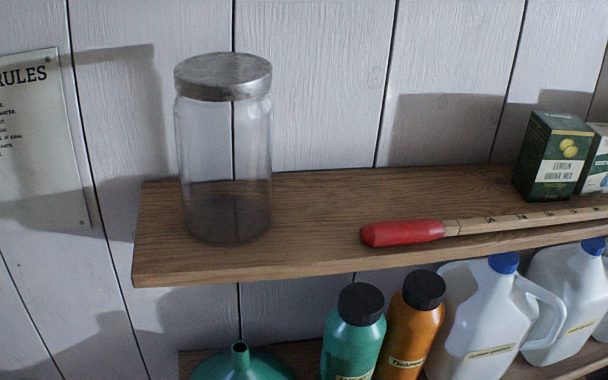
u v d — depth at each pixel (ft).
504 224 1.650
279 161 1.908
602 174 1.877
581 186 1.900
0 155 1.611
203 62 1.365
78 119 1.624
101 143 1.705
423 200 1.826
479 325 2.023
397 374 2.273
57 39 1.426
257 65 1.357
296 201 1.774
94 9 1.401
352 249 1.574
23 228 1.833
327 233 1.634
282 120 1.802
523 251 2.578
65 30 1.415
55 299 2.127
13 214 1.781
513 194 1.903
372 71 1.746
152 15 1.464
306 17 1.576
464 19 1.671
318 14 1.577
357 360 2.029
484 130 2.004
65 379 2.572
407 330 2.071
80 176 1.765
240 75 1.286
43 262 1.978
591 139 1.703
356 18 1.608
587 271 2.179
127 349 2.439
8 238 1.860
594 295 2.152
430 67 1.775
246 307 2.384
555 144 1.692
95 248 1.989
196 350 2.536
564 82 1.924
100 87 1.574
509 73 1.849
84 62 1.504
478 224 1.623
